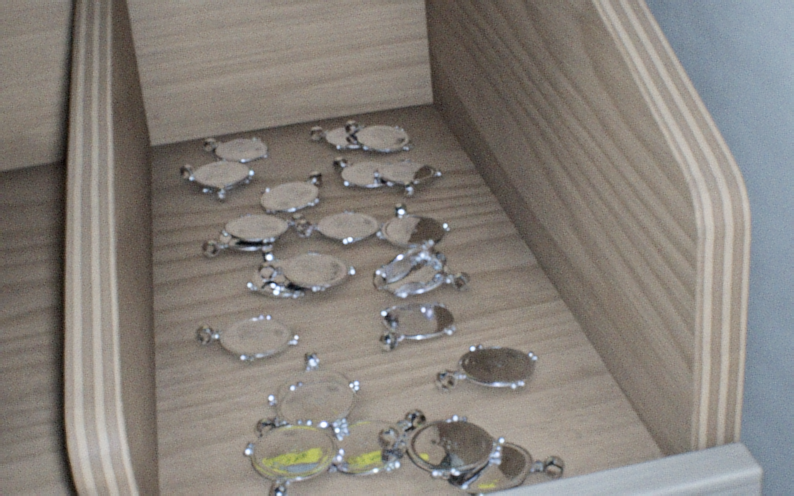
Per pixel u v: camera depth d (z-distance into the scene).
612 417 0.454
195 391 0.496
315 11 0.734
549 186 0.526
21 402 0.499
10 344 0.544
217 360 0.517
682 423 0.403
